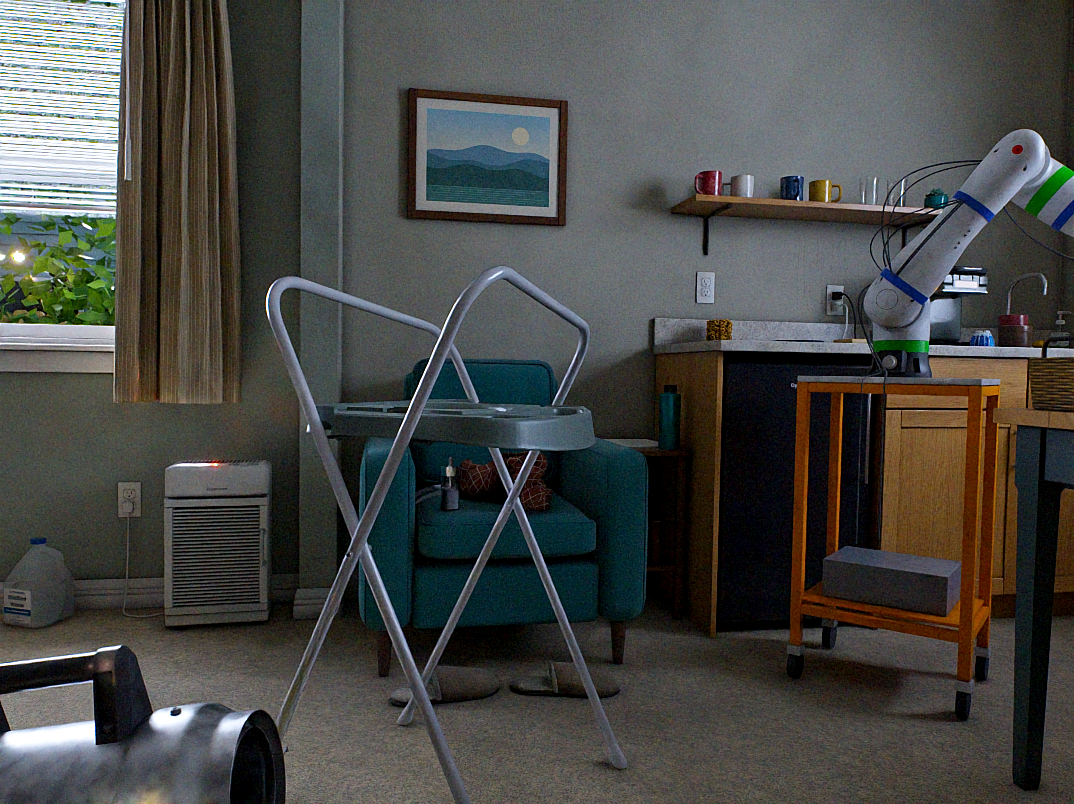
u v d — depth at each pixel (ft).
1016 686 5.302
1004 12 10.571
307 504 8.573
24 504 8.660
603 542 7.160
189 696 6.516
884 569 6.830
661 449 8.684
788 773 5.422
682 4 9.757
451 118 9.263
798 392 7.022
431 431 4.019
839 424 7.800
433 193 9.265
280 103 8.954
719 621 8.248
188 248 8.399
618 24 9.622
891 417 8.358
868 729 6.119
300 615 8.565
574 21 9.522
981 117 10.580
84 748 3.200
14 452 8.618
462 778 5.283
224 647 7.663
